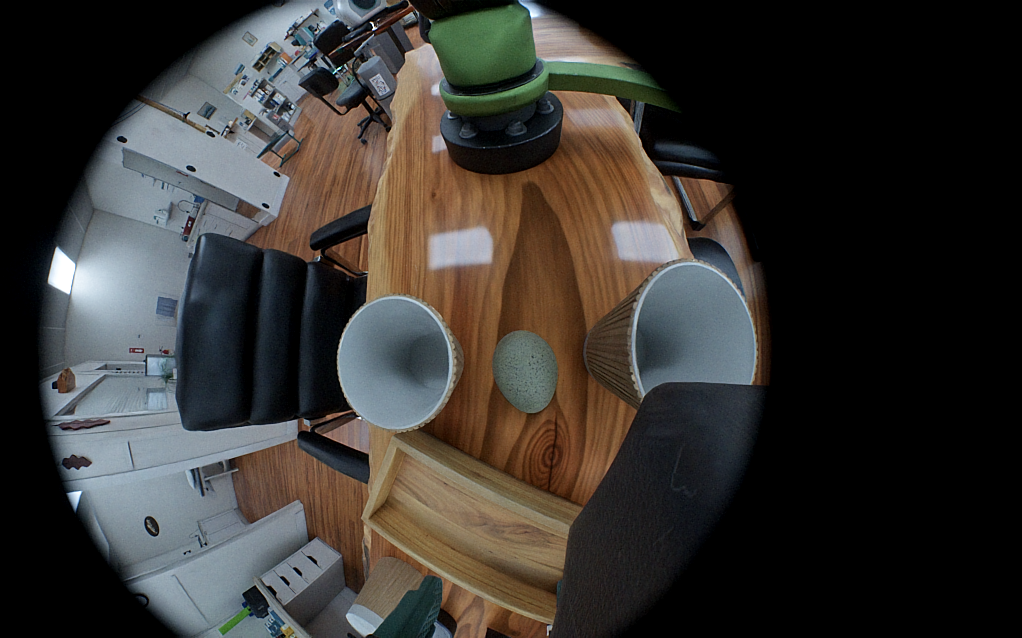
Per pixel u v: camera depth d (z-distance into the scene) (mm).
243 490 2492
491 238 211
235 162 1498
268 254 435
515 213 197
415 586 202
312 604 930
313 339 539
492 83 106
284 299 471
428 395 208
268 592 776
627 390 79
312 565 1149
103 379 1066
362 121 1361
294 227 1867
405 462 238
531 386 140
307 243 1692
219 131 2653
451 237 235
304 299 527
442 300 238
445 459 186
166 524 1551
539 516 127
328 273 566
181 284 2978
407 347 243
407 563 234
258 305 431
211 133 1112
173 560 537
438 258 243
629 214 132
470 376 218
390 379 211
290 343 491
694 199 355
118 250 1696
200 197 1581
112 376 1226
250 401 414
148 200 1590
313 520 1511
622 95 67
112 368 1635
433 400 178
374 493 210
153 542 1240
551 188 175
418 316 177
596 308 157
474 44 74
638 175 118
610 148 130
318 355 549
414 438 210
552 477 165
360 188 1406
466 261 225
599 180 145
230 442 1086
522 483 171
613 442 139
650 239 122
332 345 586
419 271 255
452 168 237
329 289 570
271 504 1950
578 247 164
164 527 1503
